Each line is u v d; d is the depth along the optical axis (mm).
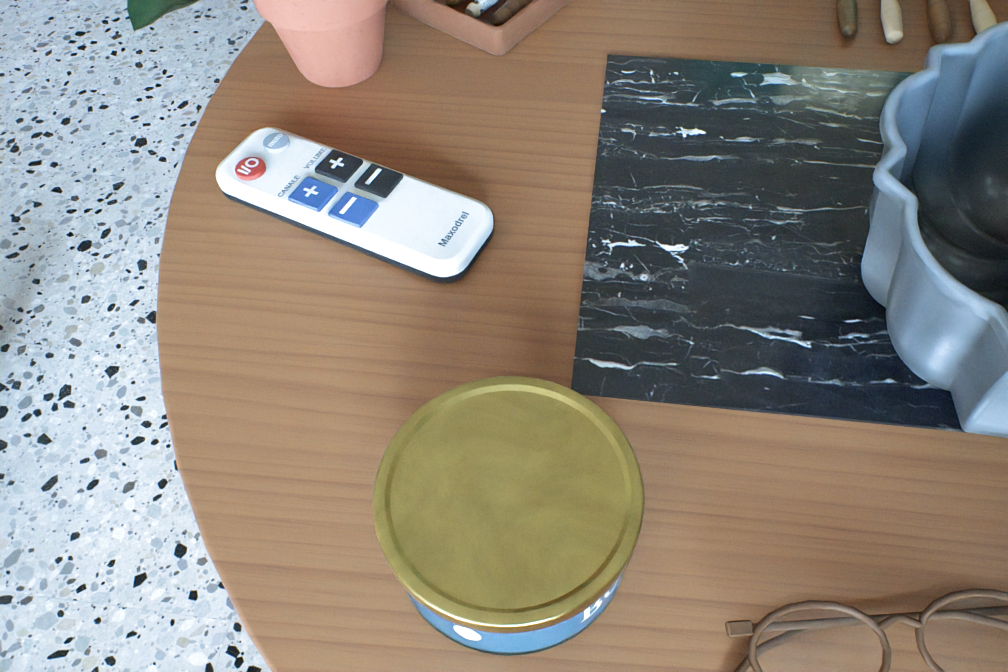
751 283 445
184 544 1156
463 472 333
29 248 1491
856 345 420
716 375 411
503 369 419
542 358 423
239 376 421
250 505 379
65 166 1616
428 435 343
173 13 1911
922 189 458
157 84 1759
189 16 1903
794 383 408
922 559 357
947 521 367
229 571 361
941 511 369
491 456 337
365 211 458
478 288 451
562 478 330
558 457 336
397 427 401
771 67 553
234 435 401
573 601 300
